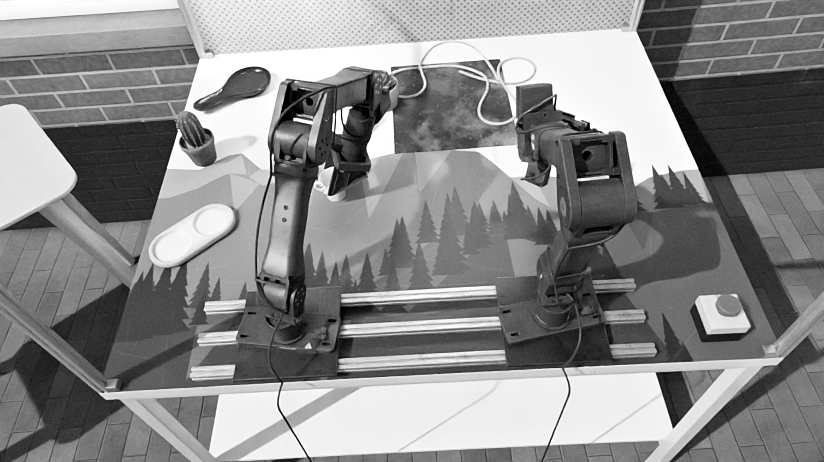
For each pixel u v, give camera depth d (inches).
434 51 65.21
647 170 52.92
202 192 53.98
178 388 42.42
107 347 79.72
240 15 63.07
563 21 64.94
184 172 55.66
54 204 59.28
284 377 41.40
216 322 45.57
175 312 46.31
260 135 58.28
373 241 49.59
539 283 40.83
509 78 61.73
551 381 64.31
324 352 42.29
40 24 66.56
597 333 42.27
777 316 77.63
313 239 50.04
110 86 72.92
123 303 83.87
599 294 45.40
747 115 83.00
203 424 72.55
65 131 78.15
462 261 47.90
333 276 47.63
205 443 71.12
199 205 53.03
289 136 36.91
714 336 41.83
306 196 38.44
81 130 78.16
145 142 80.41
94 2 66.17
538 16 64.34
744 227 86.57
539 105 40.25
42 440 72.44
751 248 84.28
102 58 69.76
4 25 66.74
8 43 65.91
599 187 29.82
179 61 70.62
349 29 64.80
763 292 79.89
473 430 61.48
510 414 62.31
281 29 64.54
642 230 48.90
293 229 38.32
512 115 58.09
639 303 44.76
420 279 47.04
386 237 49.78
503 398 63.41
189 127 52.41
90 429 72.94
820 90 80.22
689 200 50.59
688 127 84.13
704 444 68.23
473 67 62.99
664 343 42.68
